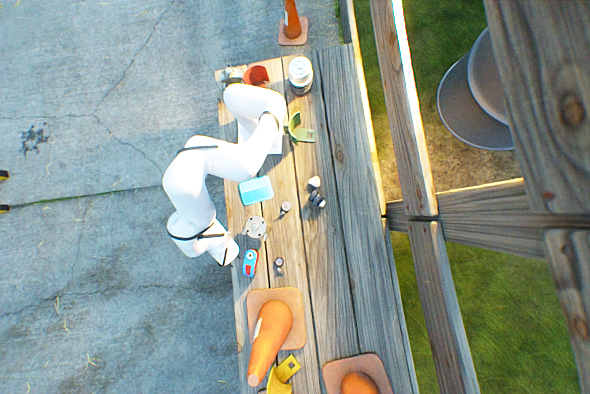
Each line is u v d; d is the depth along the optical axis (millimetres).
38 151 1756
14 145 1789
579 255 248
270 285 807
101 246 1603
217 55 1634
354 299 761
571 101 237
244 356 792
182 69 1662
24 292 1643
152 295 1513
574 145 239
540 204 278
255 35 1608
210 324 1439
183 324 1463
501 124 1096
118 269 1566
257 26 1613
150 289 1519
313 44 1539
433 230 525
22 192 1735
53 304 1604
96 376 1507
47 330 1589
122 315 1527
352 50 853
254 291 799
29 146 1770
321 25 1545
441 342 557
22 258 1675
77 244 1630
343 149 819
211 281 1467
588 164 230
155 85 1680
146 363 1470
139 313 1512
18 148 1781
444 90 1320
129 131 1670
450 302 505
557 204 260
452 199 477
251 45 1604
